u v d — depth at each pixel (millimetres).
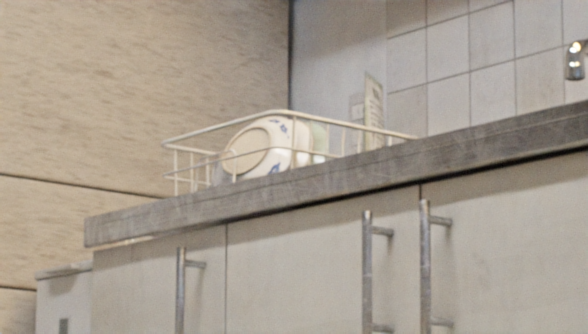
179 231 2364
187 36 2841
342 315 1876
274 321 1976
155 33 2796
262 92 2936
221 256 2083
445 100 2668
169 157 2773
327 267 1910
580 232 1605
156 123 2766
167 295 2169
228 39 2903
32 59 2621
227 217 2059
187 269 2140
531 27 2534
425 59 2721
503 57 2575
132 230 2228
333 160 1902
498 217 1698
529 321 1643
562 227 1625
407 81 2749
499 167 1798
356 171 1866
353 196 1991
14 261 2540
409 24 2766
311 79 2973
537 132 1647
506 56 2569
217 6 2898
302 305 1937
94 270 2326
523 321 1649
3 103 2572
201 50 2857
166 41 2809
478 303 1704
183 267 2080
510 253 1677
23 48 2613
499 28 2591
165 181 2760
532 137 1651
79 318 2387
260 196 2006
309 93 2972
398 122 2753
